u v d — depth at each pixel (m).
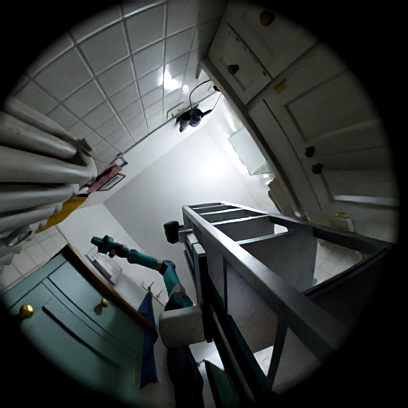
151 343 0.805
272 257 0.477
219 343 0.510
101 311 0.462
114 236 1.606
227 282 0.456
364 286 0.229
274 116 0.473
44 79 0.223
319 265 1.066
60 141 0.252
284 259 0.488
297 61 0.296
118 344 0.415
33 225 0.293
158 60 0.403
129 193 1.950
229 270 0.453
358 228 0.688
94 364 0.303
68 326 0.322
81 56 0.238
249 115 0.579
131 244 1.860
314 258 0.518
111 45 0.261
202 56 0.512
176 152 2.004
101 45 0.245
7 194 0.149
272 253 0.476
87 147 0.332
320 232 0.471
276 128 0.498
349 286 0.214
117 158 0.937
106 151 0.749
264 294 0.255
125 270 1.339
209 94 0.984
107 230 1.553
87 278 0.516
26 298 0.273
